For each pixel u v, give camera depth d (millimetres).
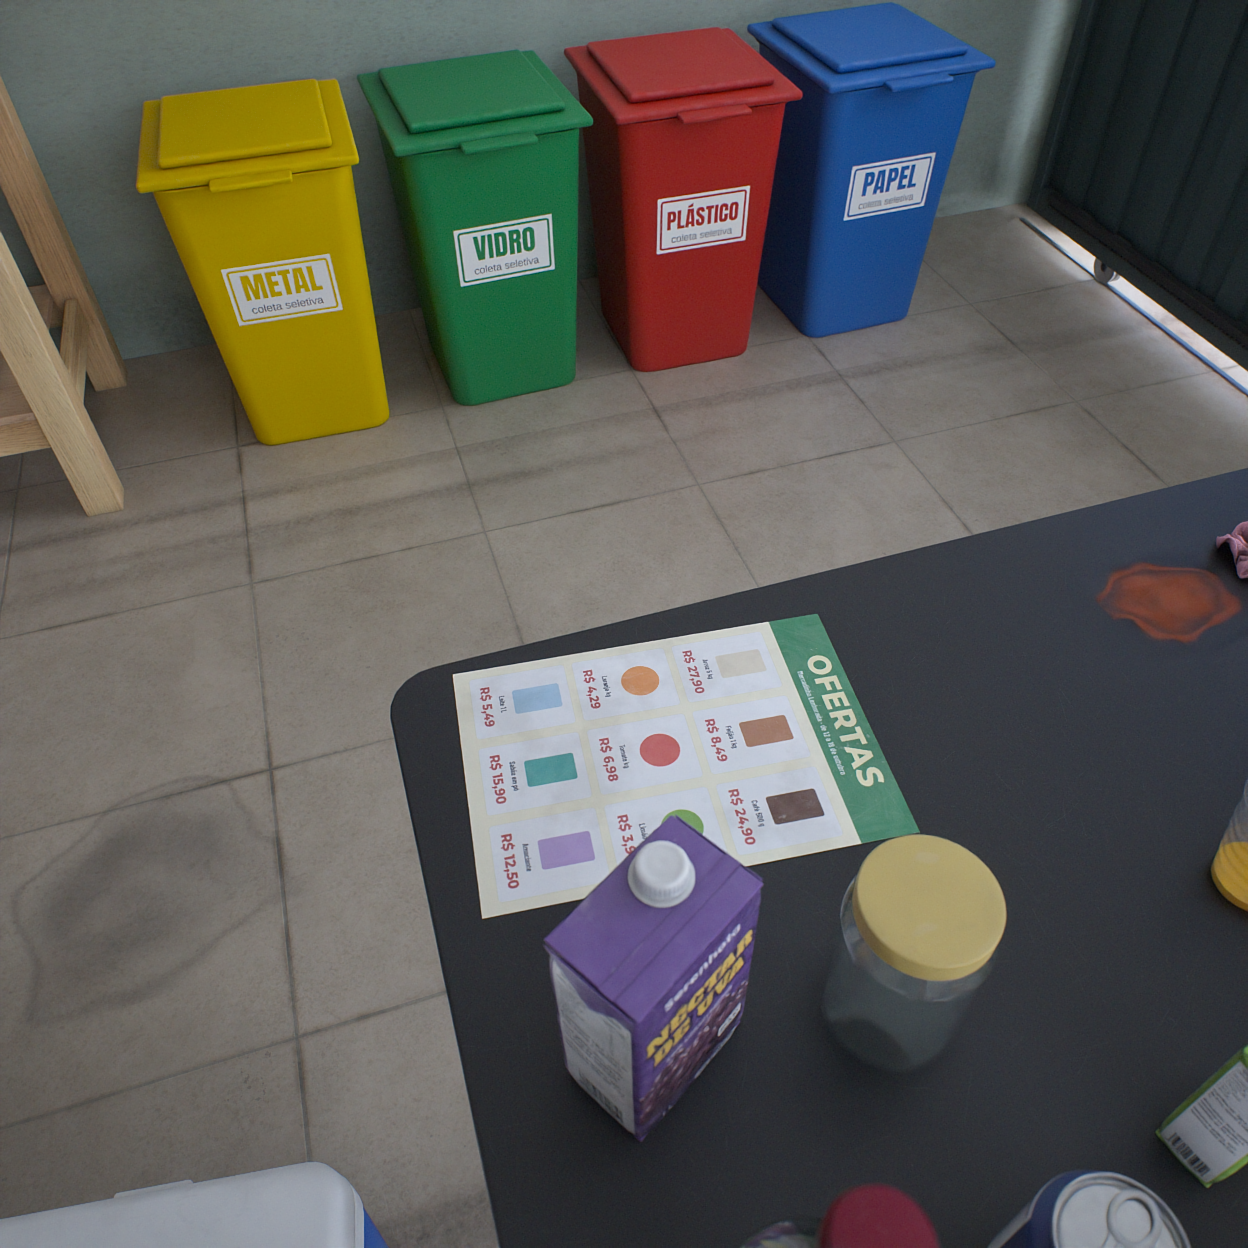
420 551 1991
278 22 2096
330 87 2047
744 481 2121
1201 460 2142
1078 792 714
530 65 2062
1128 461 2144
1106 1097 576
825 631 822
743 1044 599
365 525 2046
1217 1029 600
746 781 725
